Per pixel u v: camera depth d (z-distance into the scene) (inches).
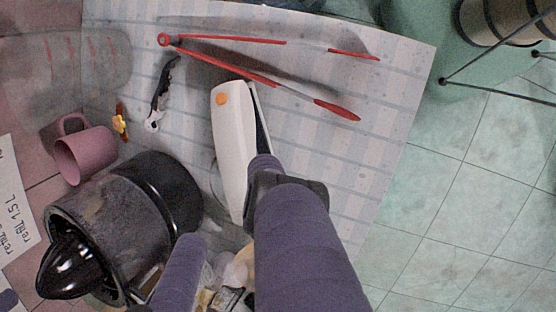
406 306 50.79
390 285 49.81
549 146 31.43
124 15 12.22
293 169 12.63
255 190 1.98
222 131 10.29
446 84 27.71
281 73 11.15
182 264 3.45
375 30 9.43
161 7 11.49
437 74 28.23
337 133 11.40
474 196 38.51
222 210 14.88
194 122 13.30
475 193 38.29
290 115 11.72
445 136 36.92
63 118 13.13
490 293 43.70
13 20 9.09
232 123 10.18
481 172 36.85
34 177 13.44
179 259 3.53
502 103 32.31
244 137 10.28
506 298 42.92
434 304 48.58
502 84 31.40
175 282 3.07
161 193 12.21
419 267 46.35
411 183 41.18
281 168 3.53
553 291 38.63
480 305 45.42
